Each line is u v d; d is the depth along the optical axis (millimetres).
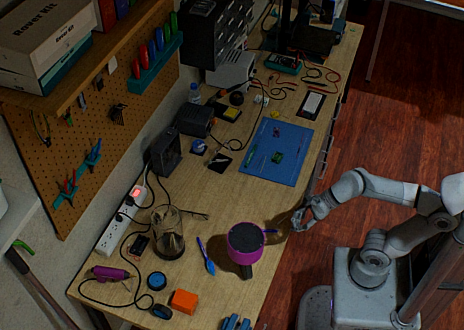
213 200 1805
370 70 3393
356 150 3035
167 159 1835
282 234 1710
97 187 1550
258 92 2200
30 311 1392
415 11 4160
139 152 1849
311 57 2558
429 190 1248
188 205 1789
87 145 1416
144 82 1590
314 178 2451
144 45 1505
